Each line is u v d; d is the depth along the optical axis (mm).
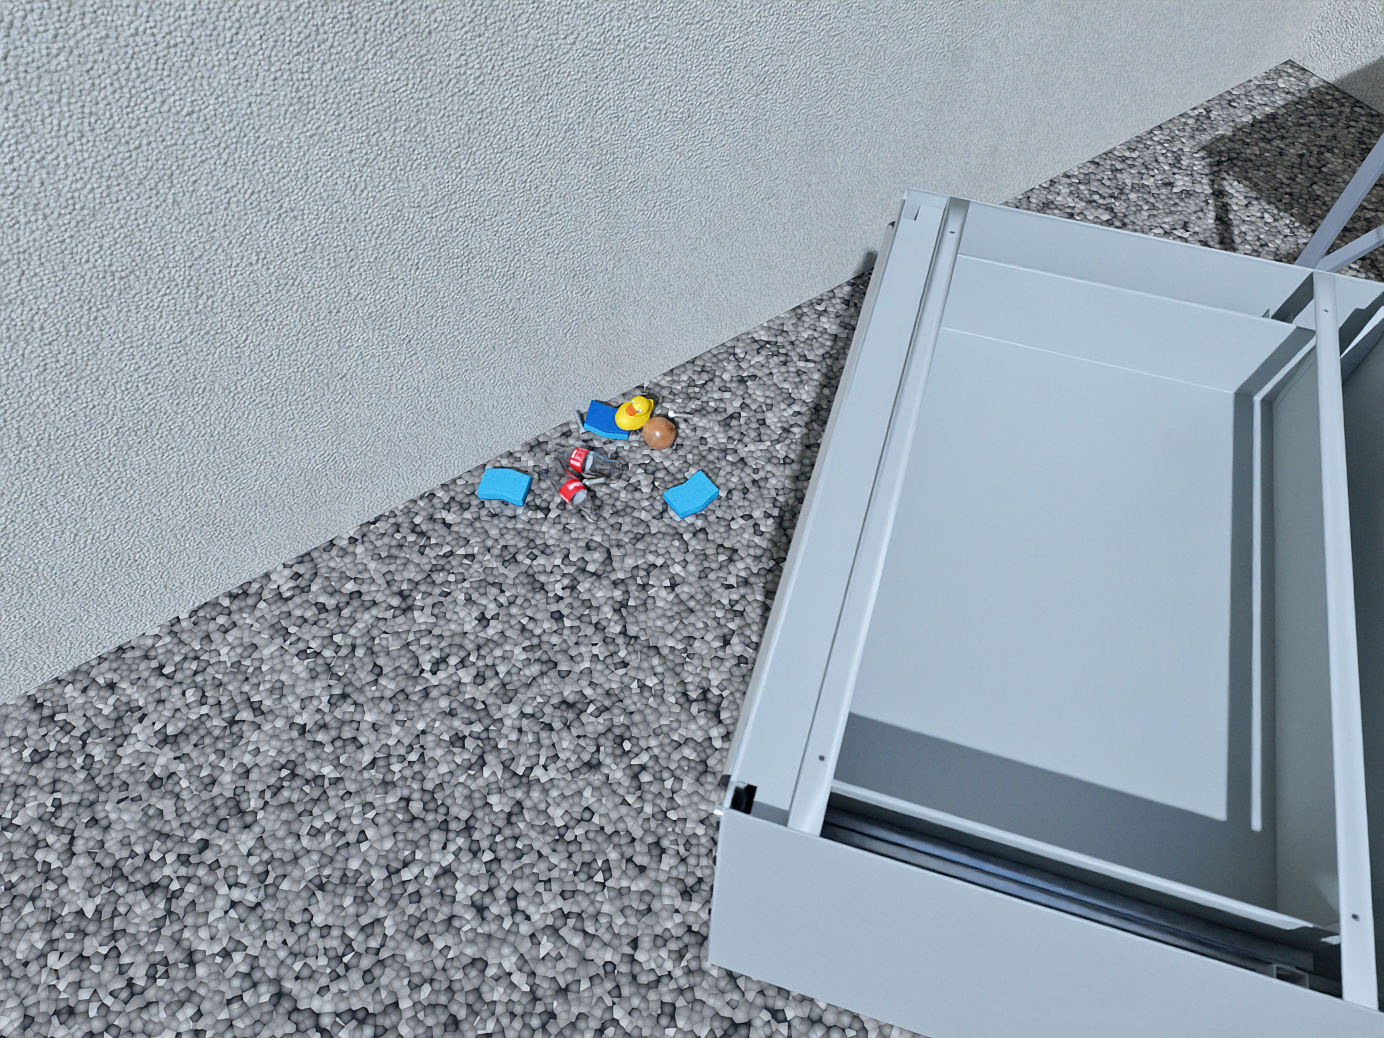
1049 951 960
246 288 1515
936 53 2043
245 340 1582
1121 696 1156
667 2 1579
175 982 1599
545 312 1931
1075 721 1139
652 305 2104
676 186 1888
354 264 1597
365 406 1837
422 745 1816
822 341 2362
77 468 1574
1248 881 1044
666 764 1799
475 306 1814
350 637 1933
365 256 1598
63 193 1265
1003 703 1151
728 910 1249
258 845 1717
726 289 2212
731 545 2052
